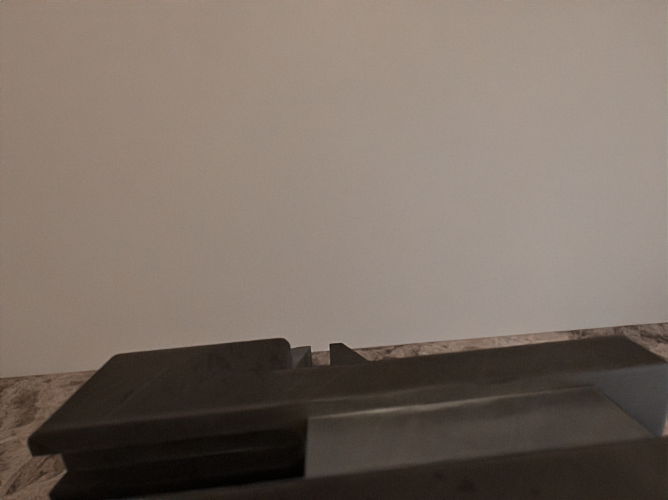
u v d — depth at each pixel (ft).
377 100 1.450
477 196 1.760
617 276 2.214
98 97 1.302
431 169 1.647
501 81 1.481
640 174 1.831
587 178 1.797
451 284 2.047
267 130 1.450
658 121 1.685
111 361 0.172
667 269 2.247
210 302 1.867
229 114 1.397
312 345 2.147
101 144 1.387
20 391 1.861
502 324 2.297
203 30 1.241
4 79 1.233
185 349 0.178
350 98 1.430
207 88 1.338
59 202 1.482
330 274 1.883
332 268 1.865
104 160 1.420
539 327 2.368
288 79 1.361
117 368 0.165
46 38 1.190
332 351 0.309
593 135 1.675
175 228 1.618
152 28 1.217
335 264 1.854
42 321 1.779
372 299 2.020
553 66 1.479
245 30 1.259
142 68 1.274
